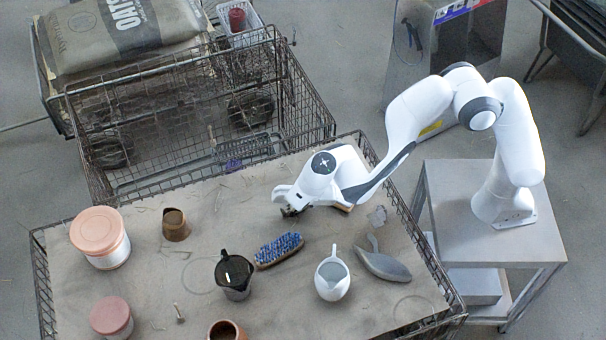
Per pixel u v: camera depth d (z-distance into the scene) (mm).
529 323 2455
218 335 1640
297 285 1726
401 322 1653
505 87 1513
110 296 1603
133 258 1789
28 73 3401
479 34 2889
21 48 3531
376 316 1665
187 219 1863
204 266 1769
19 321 2499
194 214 1880
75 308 1695
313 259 1776
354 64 3398
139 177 2890
